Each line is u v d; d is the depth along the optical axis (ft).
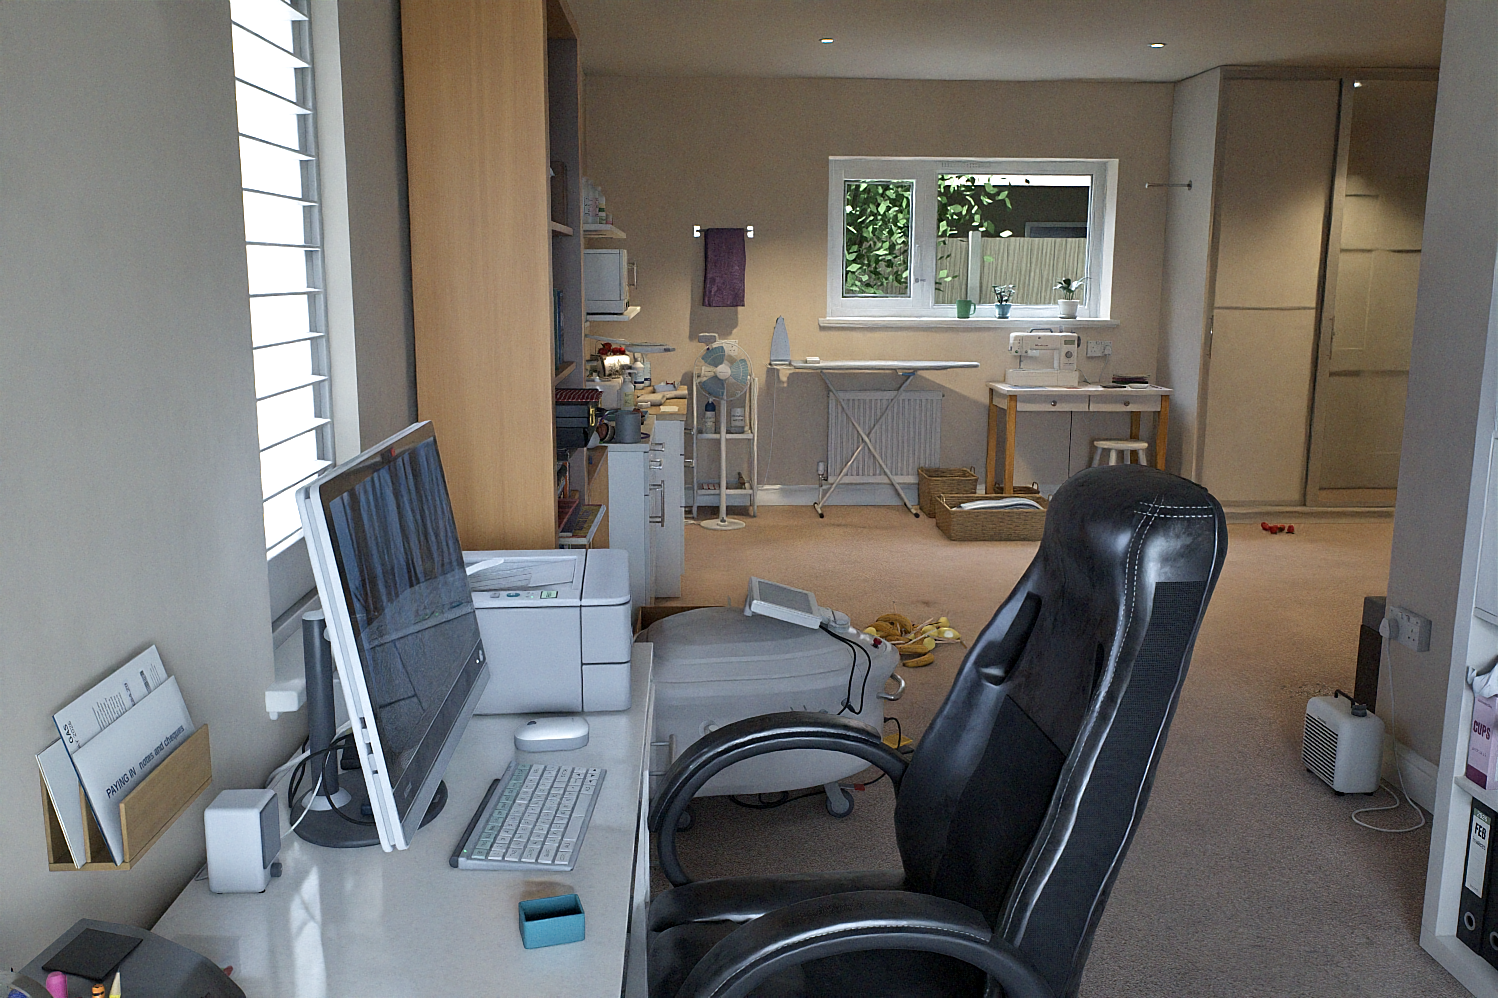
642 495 14.386
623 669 6.268
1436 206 10.774
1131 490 4.844
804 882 5.936
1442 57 10.681
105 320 4.065
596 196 17.293
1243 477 23.228
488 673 6.000
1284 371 22.900
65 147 3.808
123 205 4.198
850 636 10.614
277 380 6.498
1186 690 13.918
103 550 4.046
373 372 7.523
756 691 9.871
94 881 3.977
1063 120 23.765
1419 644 10.885
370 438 7.446
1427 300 10.910
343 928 4.236
